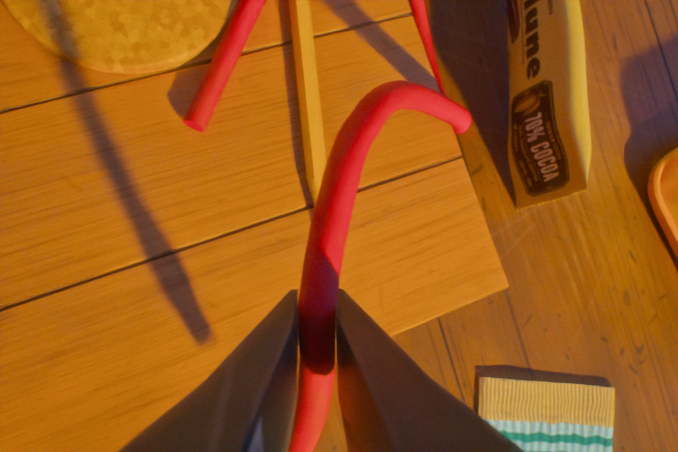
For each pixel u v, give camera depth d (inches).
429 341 11.59
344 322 4.24
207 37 7.81
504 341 12.05
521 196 12.28
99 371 7.17
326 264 4.40
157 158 7.67
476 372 11.80
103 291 7.29
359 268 8.27
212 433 2.99
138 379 7.29
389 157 8.61
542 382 11.97
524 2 11.72
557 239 12.71
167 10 7.70
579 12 10.67
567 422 12.03
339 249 4.46
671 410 13.03
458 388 11.64
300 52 8.13
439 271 8.62
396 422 3.09
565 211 12.85
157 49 7.60
